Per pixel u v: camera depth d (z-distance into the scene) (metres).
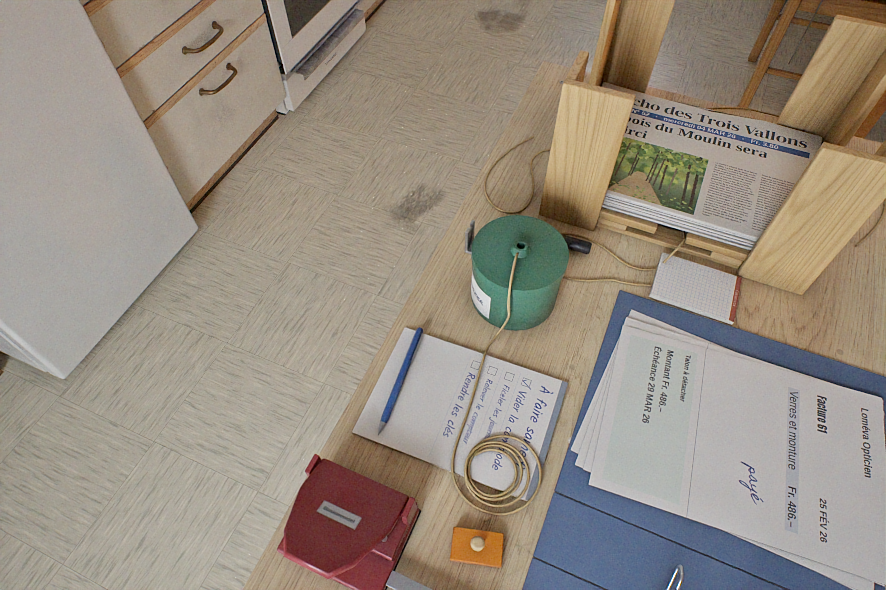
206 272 1.725
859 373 0.700
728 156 0.835
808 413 0.668
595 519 0.607
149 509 1.339
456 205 1.871
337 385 1.514
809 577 0.574
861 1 1.695
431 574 0.580
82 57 1.233
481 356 0.715
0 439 1.437
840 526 0.598
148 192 1.525
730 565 0.583
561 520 0.606
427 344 0.725
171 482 1.374
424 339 0.729
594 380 0.697
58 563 1.275
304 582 0.577
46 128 1.211
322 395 1.498
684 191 0.797
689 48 2.350
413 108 2.148
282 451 1.415
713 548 0.590
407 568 0.584
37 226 1.265
